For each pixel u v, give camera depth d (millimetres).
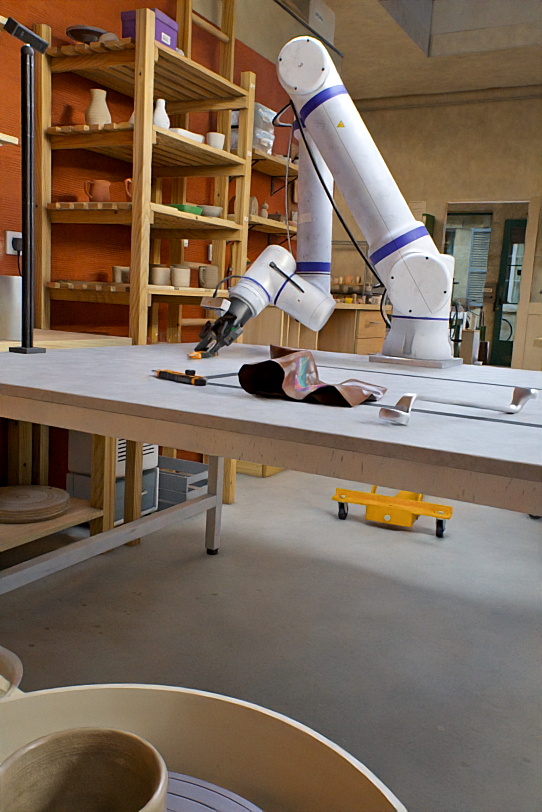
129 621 2025
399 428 971
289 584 2346
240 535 2793
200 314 3705
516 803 1383
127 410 1066
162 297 3218
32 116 1644
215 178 3554
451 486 853
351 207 1854
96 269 2994
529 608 2274
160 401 1086
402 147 8436
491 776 1455
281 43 4116
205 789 578
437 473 860
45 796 459
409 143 8393
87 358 1663
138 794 458
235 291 1894
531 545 2882
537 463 799
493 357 11853
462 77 7583
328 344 4493
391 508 2935
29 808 451
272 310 3561
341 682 1768
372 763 1470
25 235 1672
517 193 7901
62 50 2521
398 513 2927
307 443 928
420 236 1799
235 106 2950
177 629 1993
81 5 2765
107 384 1241
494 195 8013
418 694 1736
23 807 447
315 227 2007
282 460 960
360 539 2828
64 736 461
